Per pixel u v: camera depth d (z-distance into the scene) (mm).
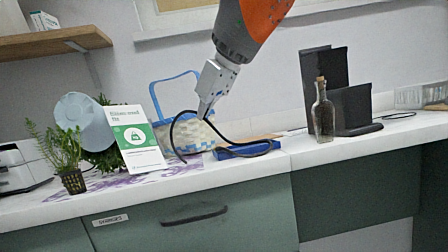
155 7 1074
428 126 773
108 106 831
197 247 803
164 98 1126
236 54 648
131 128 836
